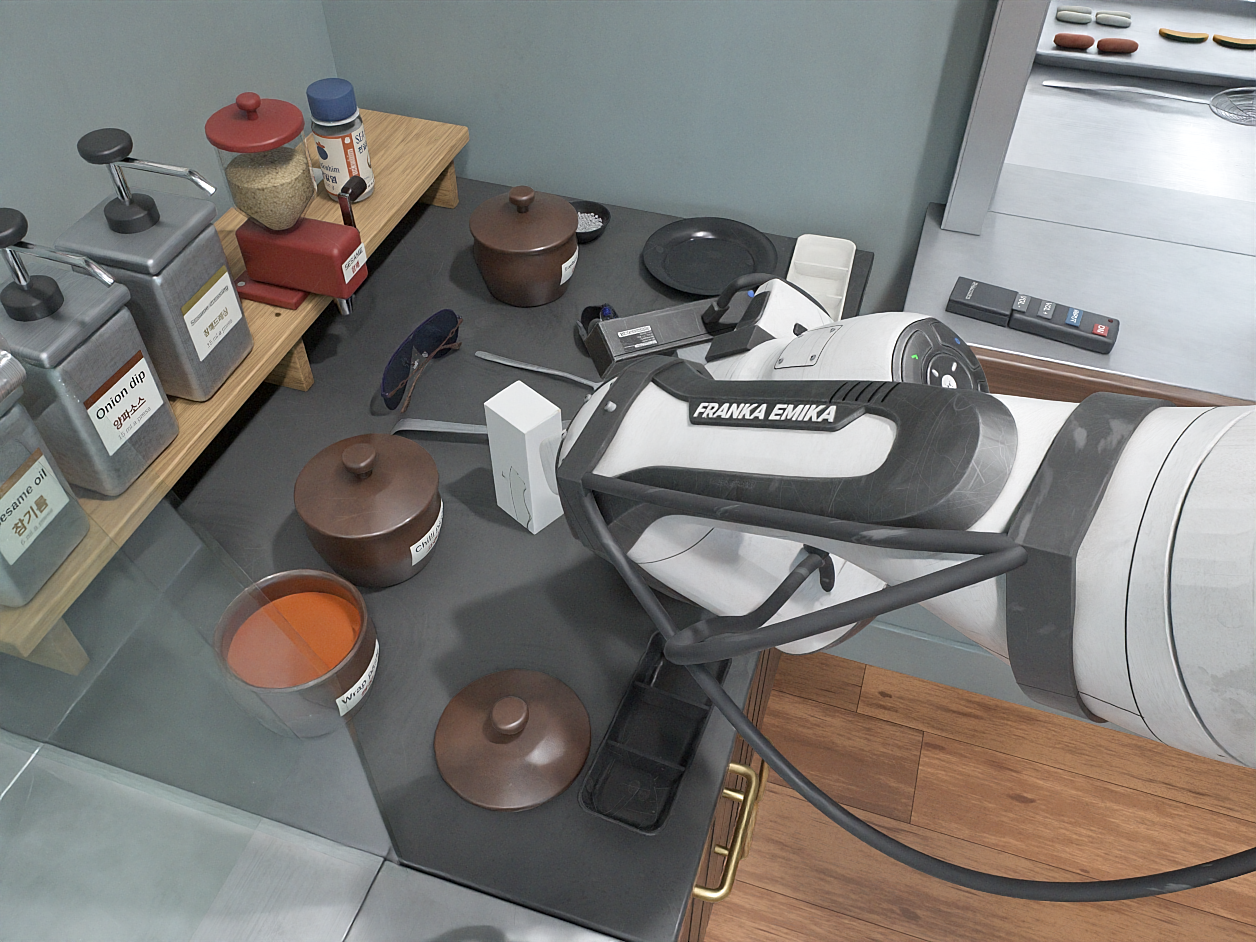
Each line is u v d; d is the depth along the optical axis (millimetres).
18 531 791
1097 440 321
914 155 1238
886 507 344
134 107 1079
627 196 1405
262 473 1055
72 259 757
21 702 873
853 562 377
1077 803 1749
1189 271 1174
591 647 911
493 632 922
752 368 587
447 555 982
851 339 515
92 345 823
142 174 1112
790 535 395
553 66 1306
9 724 859
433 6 1301
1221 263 1184
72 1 975
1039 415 340
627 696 854
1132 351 1078
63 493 829
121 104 1062
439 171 1298
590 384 1132
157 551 985
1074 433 326
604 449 470
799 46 1192
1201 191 1381
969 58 1142
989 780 1777
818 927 1609
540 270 1193
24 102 950
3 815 805
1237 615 271
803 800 1752
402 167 1277
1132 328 1104
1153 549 294
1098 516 310
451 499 1031
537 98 1345
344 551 902
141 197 892
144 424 901
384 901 760
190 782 824
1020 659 332
